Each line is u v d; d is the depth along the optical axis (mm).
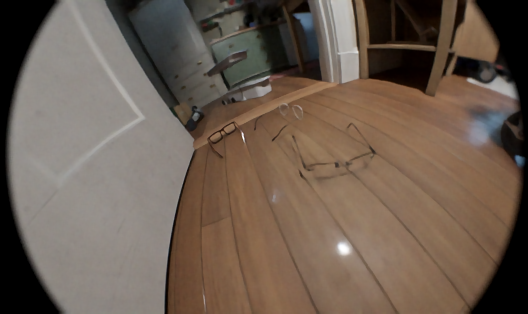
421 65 404
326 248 120
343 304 63
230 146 402
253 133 412
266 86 773
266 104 594
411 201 102
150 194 197
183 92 1612
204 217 221
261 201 211
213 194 264
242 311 83
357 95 378
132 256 95
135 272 83
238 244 162
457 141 90
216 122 701
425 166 116
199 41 1235
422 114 185
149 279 95
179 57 1267
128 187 150
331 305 67
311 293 85
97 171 97
